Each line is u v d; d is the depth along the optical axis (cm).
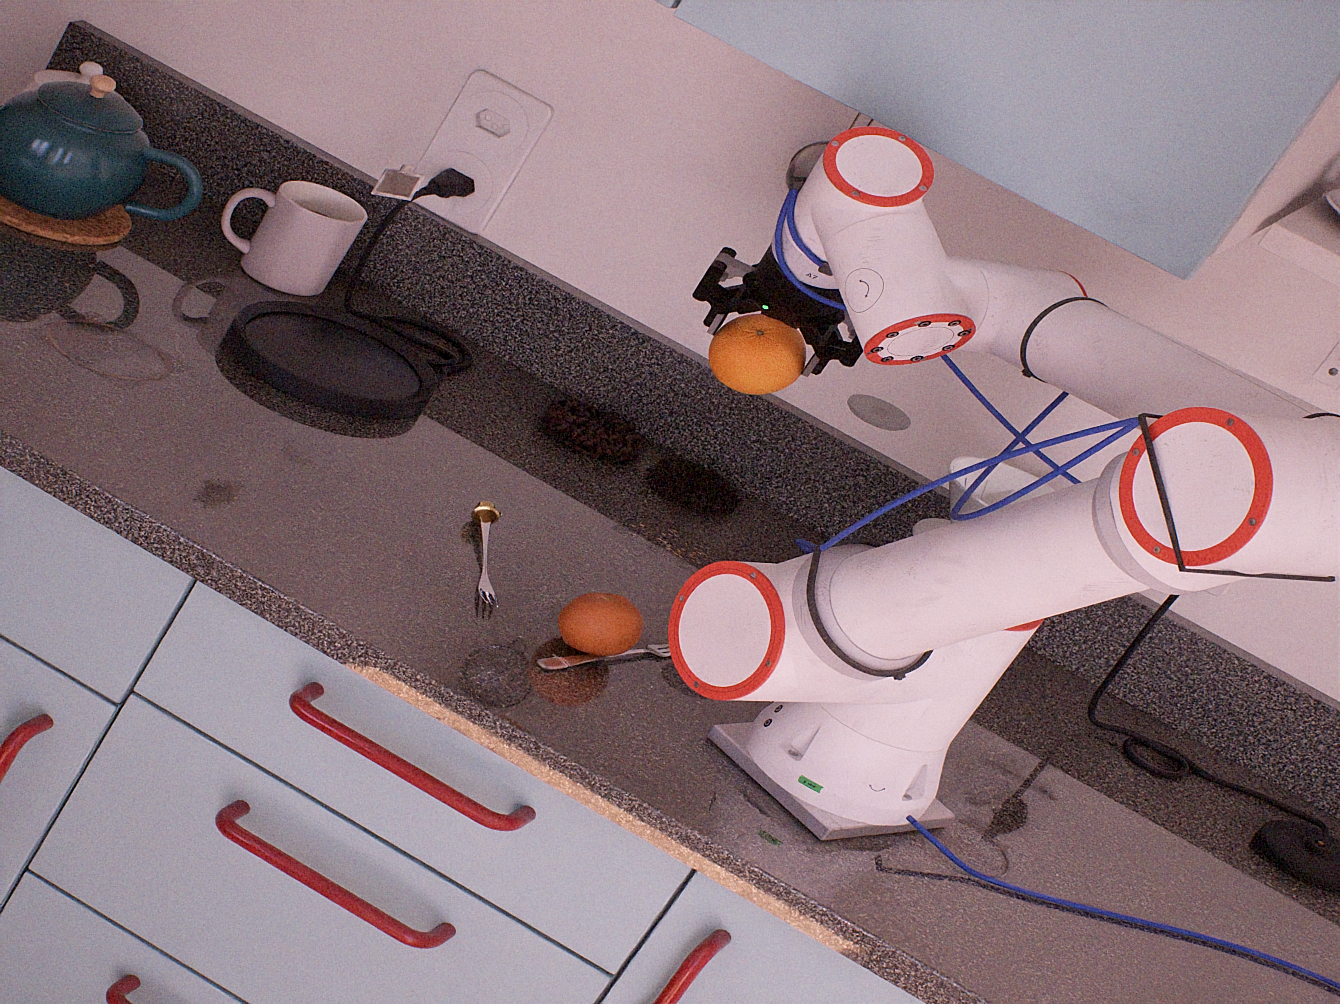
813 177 242.5
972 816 262.3
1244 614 289.2
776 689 236.1
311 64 308.3
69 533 258.5
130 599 258.1
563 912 251.4
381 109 306.9
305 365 285.1
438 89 304.0
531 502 282.1
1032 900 253.7
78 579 259.5
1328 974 262.2
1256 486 203.1
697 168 296.4
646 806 243.4
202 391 276.0
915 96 249.5
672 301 301.3
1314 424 209.7
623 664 261.9
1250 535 203.1
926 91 249.0
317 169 309.1
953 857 252.2
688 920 247.3
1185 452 207.4
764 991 246.6
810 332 260.1
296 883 260.2
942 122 249.3
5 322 273.0
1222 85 240.2
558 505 283.7
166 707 259.9
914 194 240.4
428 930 256.7
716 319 264.8
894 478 295.9
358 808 255.8
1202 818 278.7
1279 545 205.5
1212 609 290.2
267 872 261.0
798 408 299.6
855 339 259.3
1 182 291.5
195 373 278.6
